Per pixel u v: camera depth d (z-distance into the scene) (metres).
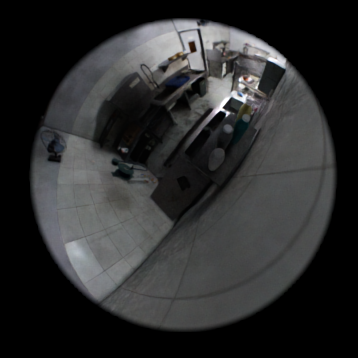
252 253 0.055
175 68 1.201
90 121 0.859
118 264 0.297
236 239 0.101
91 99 0.585
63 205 0.217
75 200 0.355
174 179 1.273
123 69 0.577
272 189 0.097
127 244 0.503
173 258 0.217
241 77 0.801
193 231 0.324
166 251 0.348
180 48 0.647
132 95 0.880
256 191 0.145
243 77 0.749
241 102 1.017
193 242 0.229
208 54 0.964
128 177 1.332
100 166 0.957
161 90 1.562
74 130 0.635
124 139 1.724
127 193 1.060
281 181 0.082
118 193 0.920
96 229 0.384
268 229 0.060
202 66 1.509
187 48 0.709
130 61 0.506
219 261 0.087
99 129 1.152
